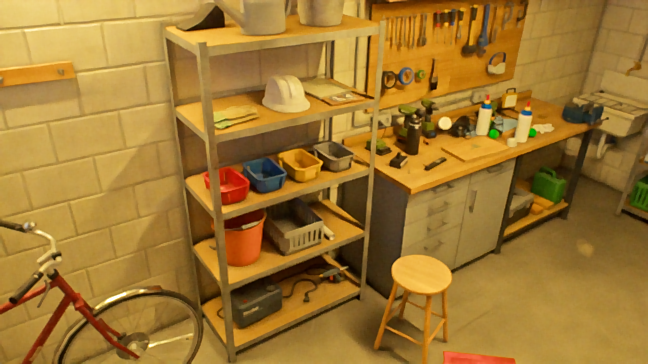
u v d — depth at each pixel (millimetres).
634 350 2916
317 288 3182
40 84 2068
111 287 2656
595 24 4370
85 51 2115
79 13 2044
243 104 2470
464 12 3296
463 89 3620
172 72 2356
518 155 3330
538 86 4250
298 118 2343
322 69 2868
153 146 2466
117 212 2500
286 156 2719
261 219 2682
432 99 3529
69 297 2061
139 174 2484
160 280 2820
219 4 2011
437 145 3264
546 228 4052
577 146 4880
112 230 2524
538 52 4044
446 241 3247
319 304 3052
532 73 4118
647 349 2926
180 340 2898
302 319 2976
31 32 1975
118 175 2423
